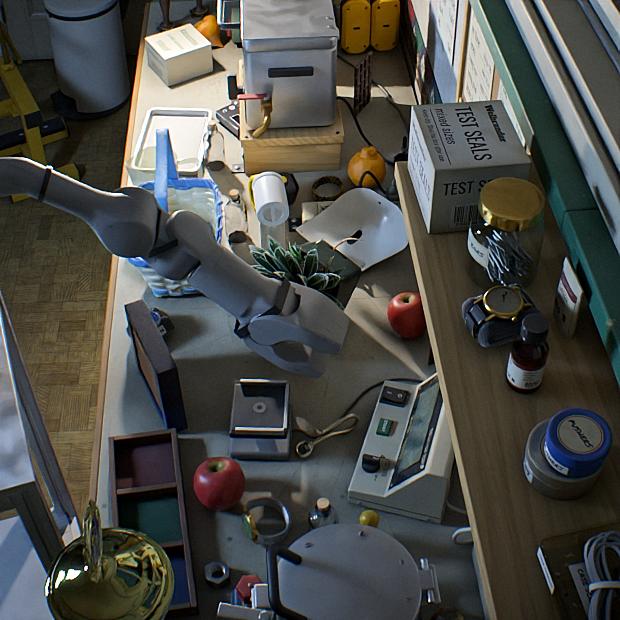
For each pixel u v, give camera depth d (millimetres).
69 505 1966
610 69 1014
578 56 1031
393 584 967
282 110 1733
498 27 1184
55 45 3246
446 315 905
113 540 854
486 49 1348
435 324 896
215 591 1145
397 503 1227
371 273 1613
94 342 2570
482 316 862
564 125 1015
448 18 1646
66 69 3279
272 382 1332
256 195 1557
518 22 1175
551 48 1072
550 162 976
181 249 1172
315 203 1699
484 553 707
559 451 721
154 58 2031
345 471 1302
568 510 740
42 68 3619
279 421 1287
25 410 1748
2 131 3296
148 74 2054
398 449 1286
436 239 988
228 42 2168
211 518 1230
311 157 1797
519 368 814
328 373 1440
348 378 1434
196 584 1151
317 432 1310
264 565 1180
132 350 1454
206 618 1115
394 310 1473
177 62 2002
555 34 1080
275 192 1547
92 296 2705
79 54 3230
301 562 983
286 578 968
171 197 1606
